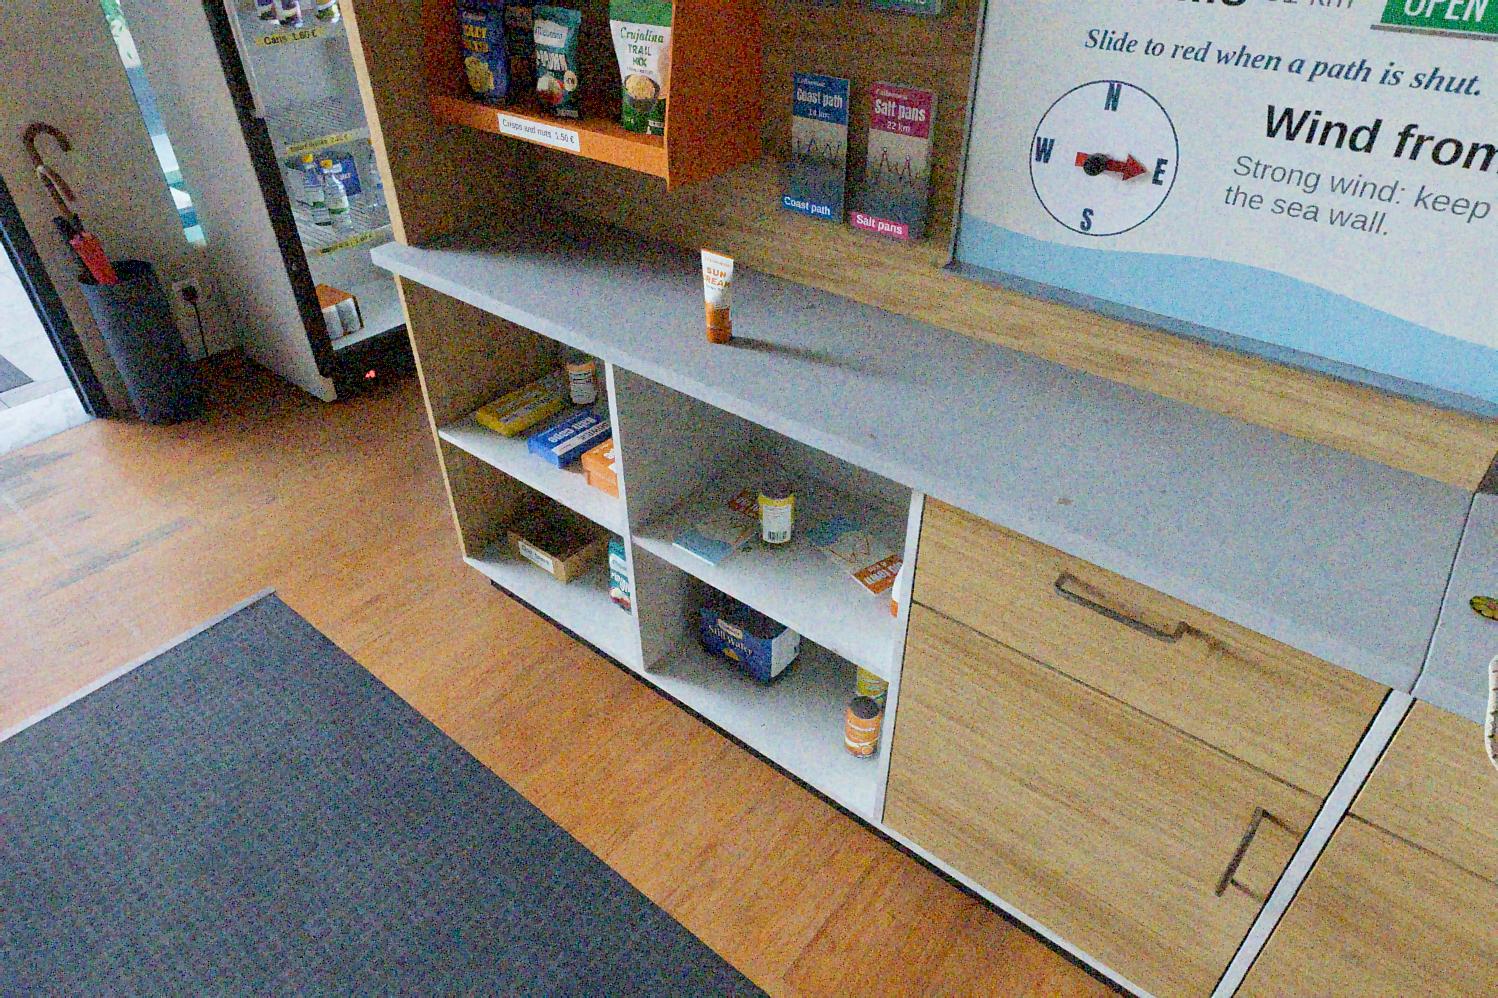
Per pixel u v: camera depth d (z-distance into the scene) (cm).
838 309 153.8
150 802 179.5
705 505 178.6
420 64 165.8
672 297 158.0
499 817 176.5
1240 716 106.1
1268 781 107.9
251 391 310.4
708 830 174.4
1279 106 104.5
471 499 216.7
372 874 167.0
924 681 138.0
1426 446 112.2
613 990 150.2
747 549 167.8
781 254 161.9
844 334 146.3
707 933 158.3
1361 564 100.6
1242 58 104.6
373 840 172.6
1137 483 113.1
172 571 235.6
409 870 167.6
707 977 151.9
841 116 138.5
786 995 149.8
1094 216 123.3
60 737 192.4
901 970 153.0
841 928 158.9
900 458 117.7
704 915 160.9
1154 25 108.6
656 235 179.5
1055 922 145.0
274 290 283.0
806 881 166.0
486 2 157.8
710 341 144.0
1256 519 107.2
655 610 187.4
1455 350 104.7
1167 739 114.3
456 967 153.4
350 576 233.8
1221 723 108.2
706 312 141.9
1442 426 110.2
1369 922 108.1
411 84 165.8
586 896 163.4
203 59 243.1
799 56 141.6
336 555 240.5
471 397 205.6
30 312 361.2
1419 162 98.9
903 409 127.5
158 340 280.1
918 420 125.2
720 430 181.8
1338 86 100.3
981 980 151.7
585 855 169.9
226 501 259.9
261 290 289.3
